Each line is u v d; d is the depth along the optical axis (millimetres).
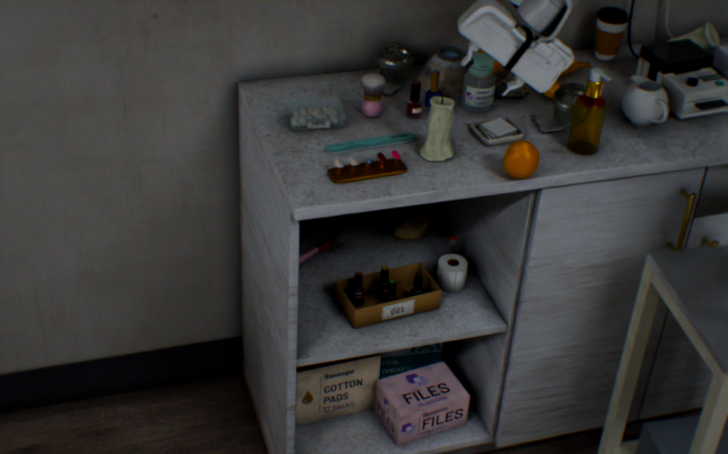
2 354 2464
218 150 2329
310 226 2500
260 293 2316
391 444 2411
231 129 2309
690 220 2212
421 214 2524
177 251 2446
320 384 2391
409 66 2246
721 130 2191
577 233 2138
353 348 2176
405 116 2165
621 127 2178
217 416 2584
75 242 2353
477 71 2151
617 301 2285
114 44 2123
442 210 2546
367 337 2205
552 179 2023
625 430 2622
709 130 2188
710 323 1937
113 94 2182
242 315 2588
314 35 2241
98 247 2378
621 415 2311
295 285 2025
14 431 2510
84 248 2368
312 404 2418
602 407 2472
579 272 2202
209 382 2673
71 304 2442
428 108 2196
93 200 2307
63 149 2218
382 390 2417
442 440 2429
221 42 2188
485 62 2140
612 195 2108
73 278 2404
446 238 2492
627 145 2123
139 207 2351
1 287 2362
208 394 2640
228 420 2575
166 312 2535
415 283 2253
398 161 2017
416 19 2291
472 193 1985
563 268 2182
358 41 2280
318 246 2403
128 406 2594
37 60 2095
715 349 1881
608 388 2440
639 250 2217
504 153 2074
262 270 2258
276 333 2201
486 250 2319
